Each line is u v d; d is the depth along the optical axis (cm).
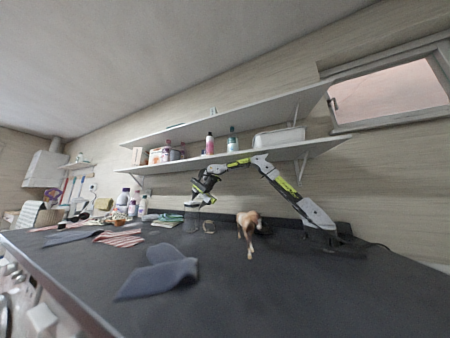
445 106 51.4
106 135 164.2
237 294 19.6
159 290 20.1
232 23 69.4
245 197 68.5
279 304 17.8
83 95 119.7
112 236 44.5
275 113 60.5
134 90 114.2
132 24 69.6
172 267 25.7
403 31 56.0
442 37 55.3
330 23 69.5
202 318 15.9
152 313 16.6
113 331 14.4
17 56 85.6
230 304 17.9
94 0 60.9
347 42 63.7
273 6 63.1
